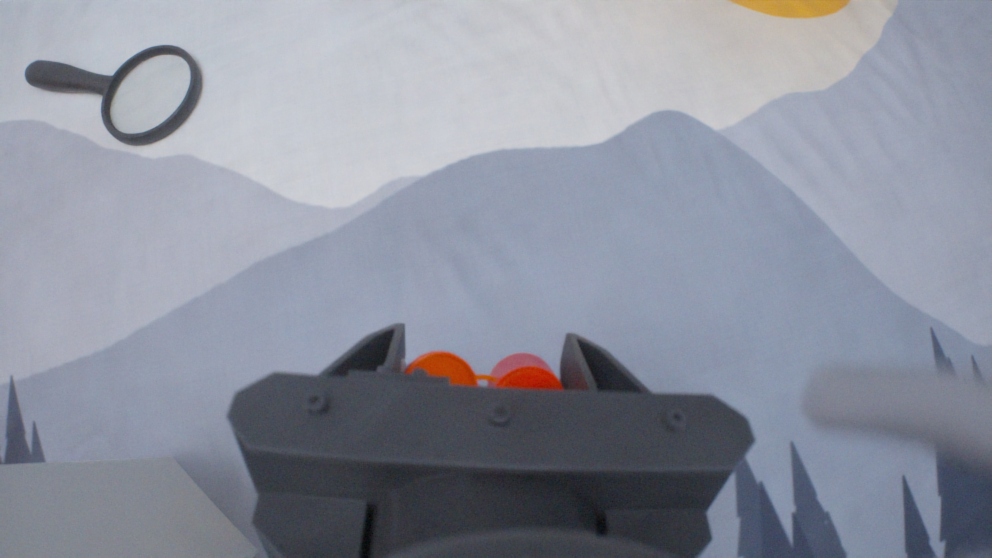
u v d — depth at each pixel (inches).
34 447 12.93
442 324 14.10
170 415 13.34
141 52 15.51
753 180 15.27
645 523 5.45
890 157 15.65
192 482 12.84
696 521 5.49
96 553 8.27
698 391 13.78
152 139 15.02
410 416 4.71
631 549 2.17
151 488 11.23
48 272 14.22
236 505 12.84
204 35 16.29
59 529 7.90
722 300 14.38
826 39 16.73
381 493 5.30
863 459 13.34
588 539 2.20
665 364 13.94
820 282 14.55
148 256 14.40
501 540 2.17
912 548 12.68
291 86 15.77
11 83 15.95
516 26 16.39
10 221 14.61
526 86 15.85
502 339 14.03
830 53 16.58
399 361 7.15
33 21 16.67
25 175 15.02
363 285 14.31
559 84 15.89
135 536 9.66
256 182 14.98
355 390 4.86
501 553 2.11
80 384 13.44
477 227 14.75
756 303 14.37
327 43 16.17
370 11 16.49
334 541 5.03
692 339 14.11
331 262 14.44
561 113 15.64
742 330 14.18
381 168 15.12
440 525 4.70
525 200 14.96
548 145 15.38
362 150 15.25
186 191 14.90
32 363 13.53
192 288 14.20
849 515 12.96
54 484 8.25
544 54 16.15
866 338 14.17
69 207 14.74
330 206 14.83
